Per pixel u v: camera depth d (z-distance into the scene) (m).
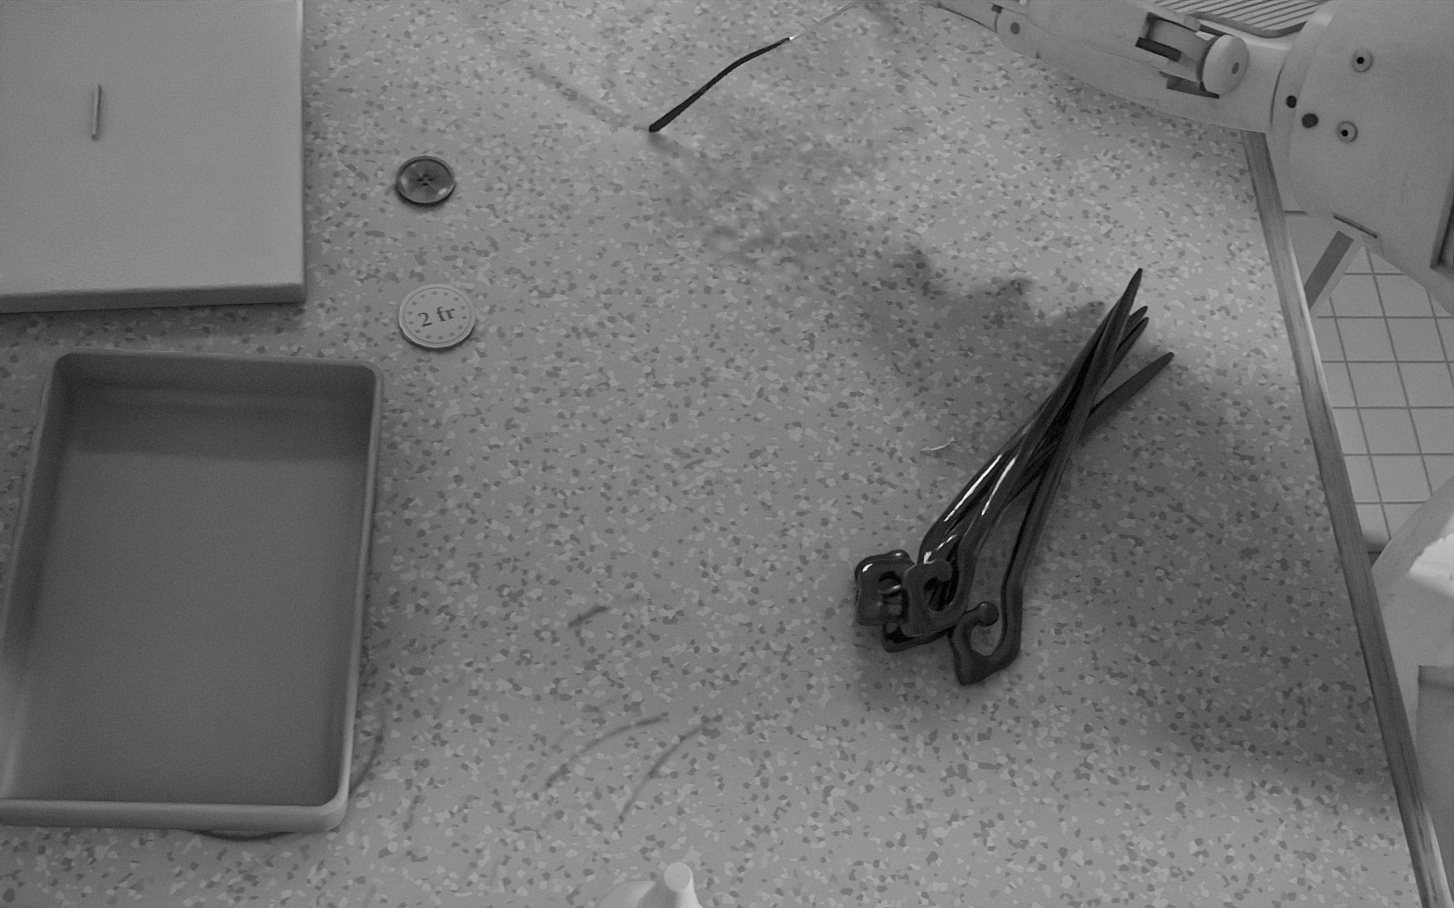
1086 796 0.639
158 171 0.707
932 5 0.679
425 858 0.607
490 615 0.649
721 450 0.689
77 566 0.639
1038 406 0.711
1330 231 1.008
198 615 0.635
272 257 0.694
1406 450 1.806
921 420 0.703
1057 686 0.658
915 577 0.641
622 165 0.745
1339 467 0.712
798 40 0.785
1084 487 0.697
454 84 0.756
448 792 0.618
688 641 0.652
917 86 0.779
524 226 0.727
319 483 0.663
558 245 0.724
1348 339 1.861
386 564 0.654
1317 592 0.686
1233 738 0.655
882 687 0.651
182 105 0.723
